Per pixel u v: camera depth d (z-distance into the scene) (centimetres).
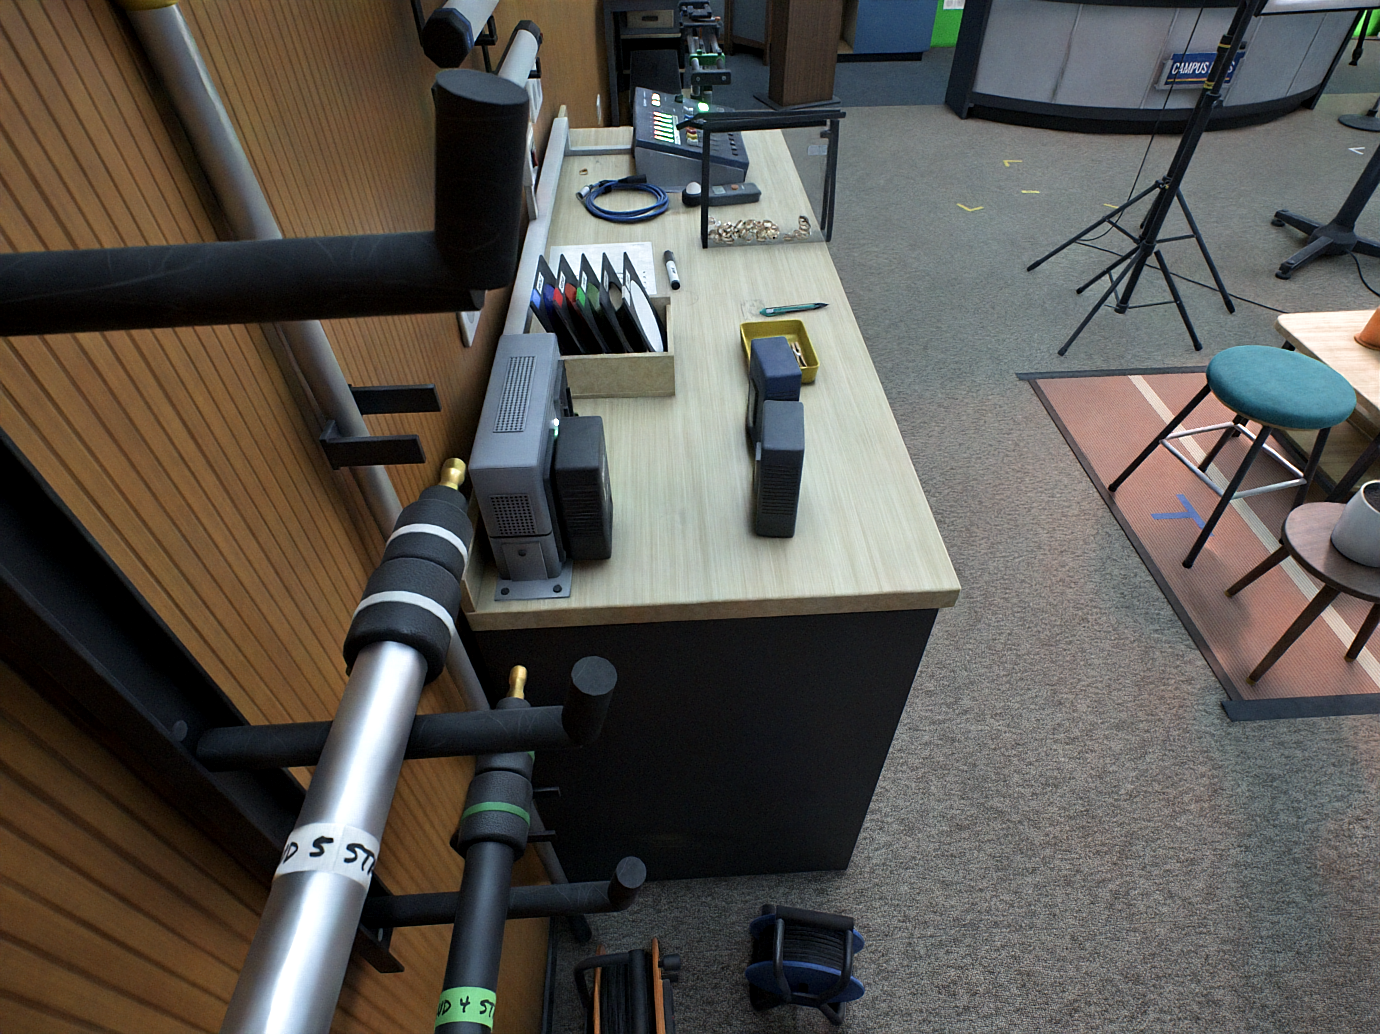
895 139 456.2
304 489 54.7
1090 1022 135.4
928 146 447.4
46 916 31.1
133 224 38.2
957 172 418.4
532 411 85.9
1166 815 161.9
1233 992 138.5
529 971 123.1
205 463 43.2
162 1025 37.6
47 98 33.1
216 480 44.2
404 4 82.1
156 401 39.3
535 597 89.9
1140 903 149.5
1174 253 347.2
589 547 89.6
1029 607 202.2
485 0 82.6
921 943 144.7
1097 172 416.7
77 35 35.0
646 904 150.1
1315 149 438.5
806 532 97.6
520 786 58.8
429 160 88.6
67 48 34.4
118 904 35.1
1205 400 266.2
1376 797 164.3
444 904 55.5
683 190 170.3
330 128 61.9
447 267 20.0
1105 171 417.6
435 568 41.3
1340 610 199.9
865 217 377.7
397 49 79.1
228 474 45.4
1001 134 460.8
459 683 80.7
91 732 34.0
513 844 55.8
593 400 118.5
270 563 49.7
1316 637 193.8
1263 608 200.6
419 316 82.4
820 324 134.0
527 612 89.3
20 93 31.7
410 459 55.6
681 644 95.6
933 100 508.7
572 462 81.4
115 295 19.9
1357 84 525.7
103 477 35.4
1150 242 271.4
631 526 98.7
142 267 19.8
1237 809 162.7
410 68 83.1
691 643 95.6
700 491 103.4
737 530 98.0
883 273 335.9
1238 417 218.1
